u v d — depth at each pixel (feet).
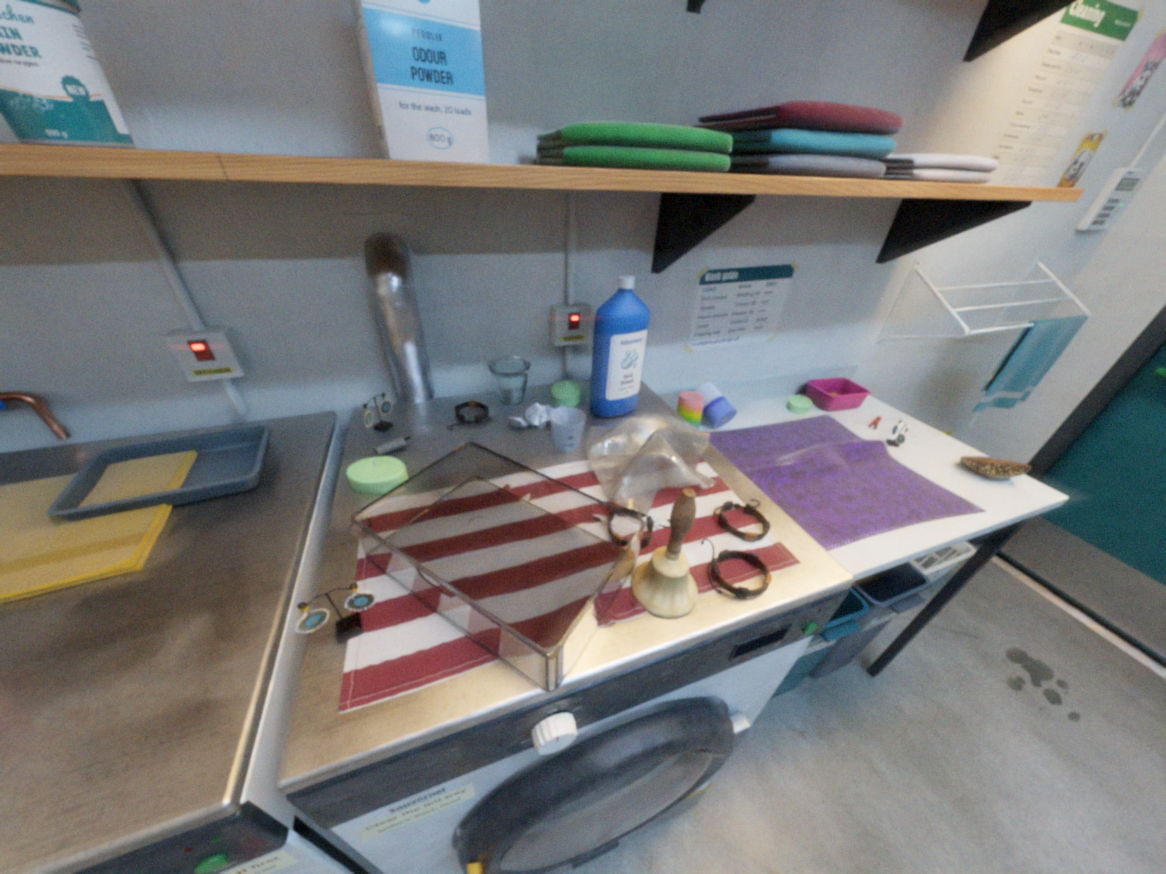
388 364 2.787
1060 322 4.037
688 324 3.447
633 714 1.819
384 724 1.203
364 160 1.417
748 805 3.754
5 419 2.248
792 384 4.245
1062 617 5.511
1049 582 5.869
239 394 2.539
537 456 2.335
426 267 2.536
